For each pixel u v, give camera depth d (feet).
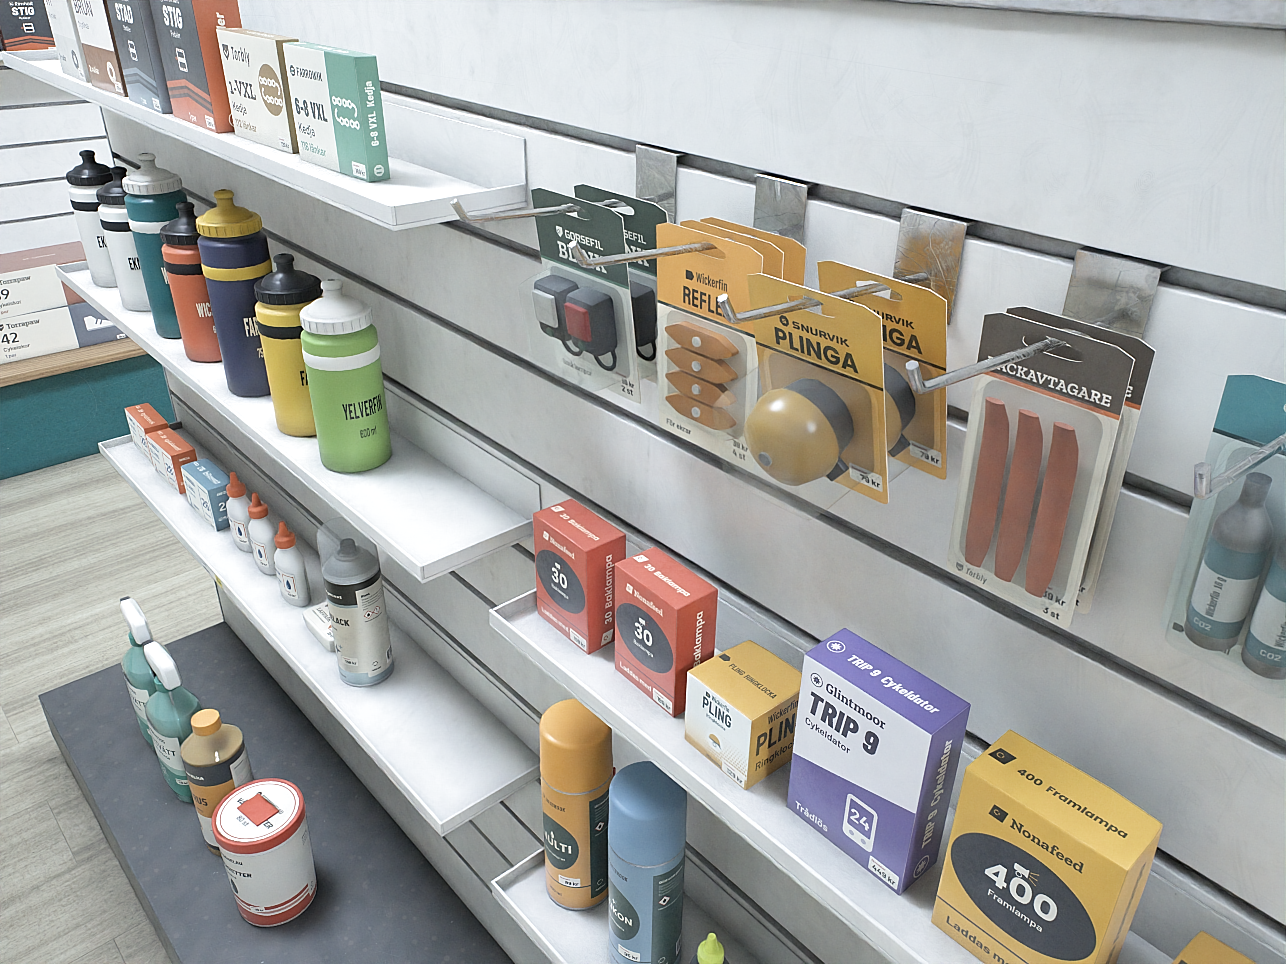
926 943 1.864
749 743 2.113
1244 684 1.586
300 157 2.989
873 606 2.140
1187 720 1.678
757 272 1.814
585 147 2.373
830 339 1.602
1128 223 1.494
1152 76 1.408
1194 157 1.400
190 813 5.281
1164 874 1.808
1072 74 1.487
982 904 1.780
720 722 2.170
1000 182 1.624
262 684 6.168
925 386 1.261
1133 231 1.492
